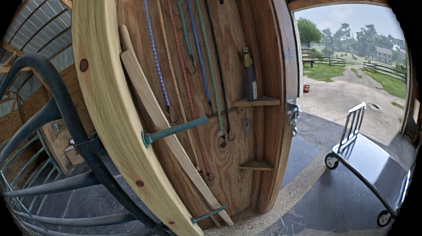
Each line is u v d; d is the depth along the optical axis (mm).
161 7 308
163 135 331
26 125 135
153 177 323
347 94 2422
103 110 229
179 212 407
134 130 270
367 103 1529
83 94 200
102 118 233
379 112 1061
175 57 382
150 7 295
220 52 430
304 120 1910
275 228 644
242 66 479
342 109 1812
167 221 404
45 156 2191
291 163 1193
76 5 116
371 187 277
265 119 552
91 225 316
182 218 427
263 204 749
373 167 369
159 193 347
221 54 434
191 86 432
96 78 204
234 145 587
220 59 439
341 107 1896
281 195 898
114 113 241
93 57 188
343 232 286
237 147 599
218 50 425
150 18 310
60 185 235
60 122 1805
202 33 386
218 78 459
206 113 462
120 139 262
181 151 408
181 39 369
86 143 258
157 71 367
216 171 598
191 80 425
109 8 181
